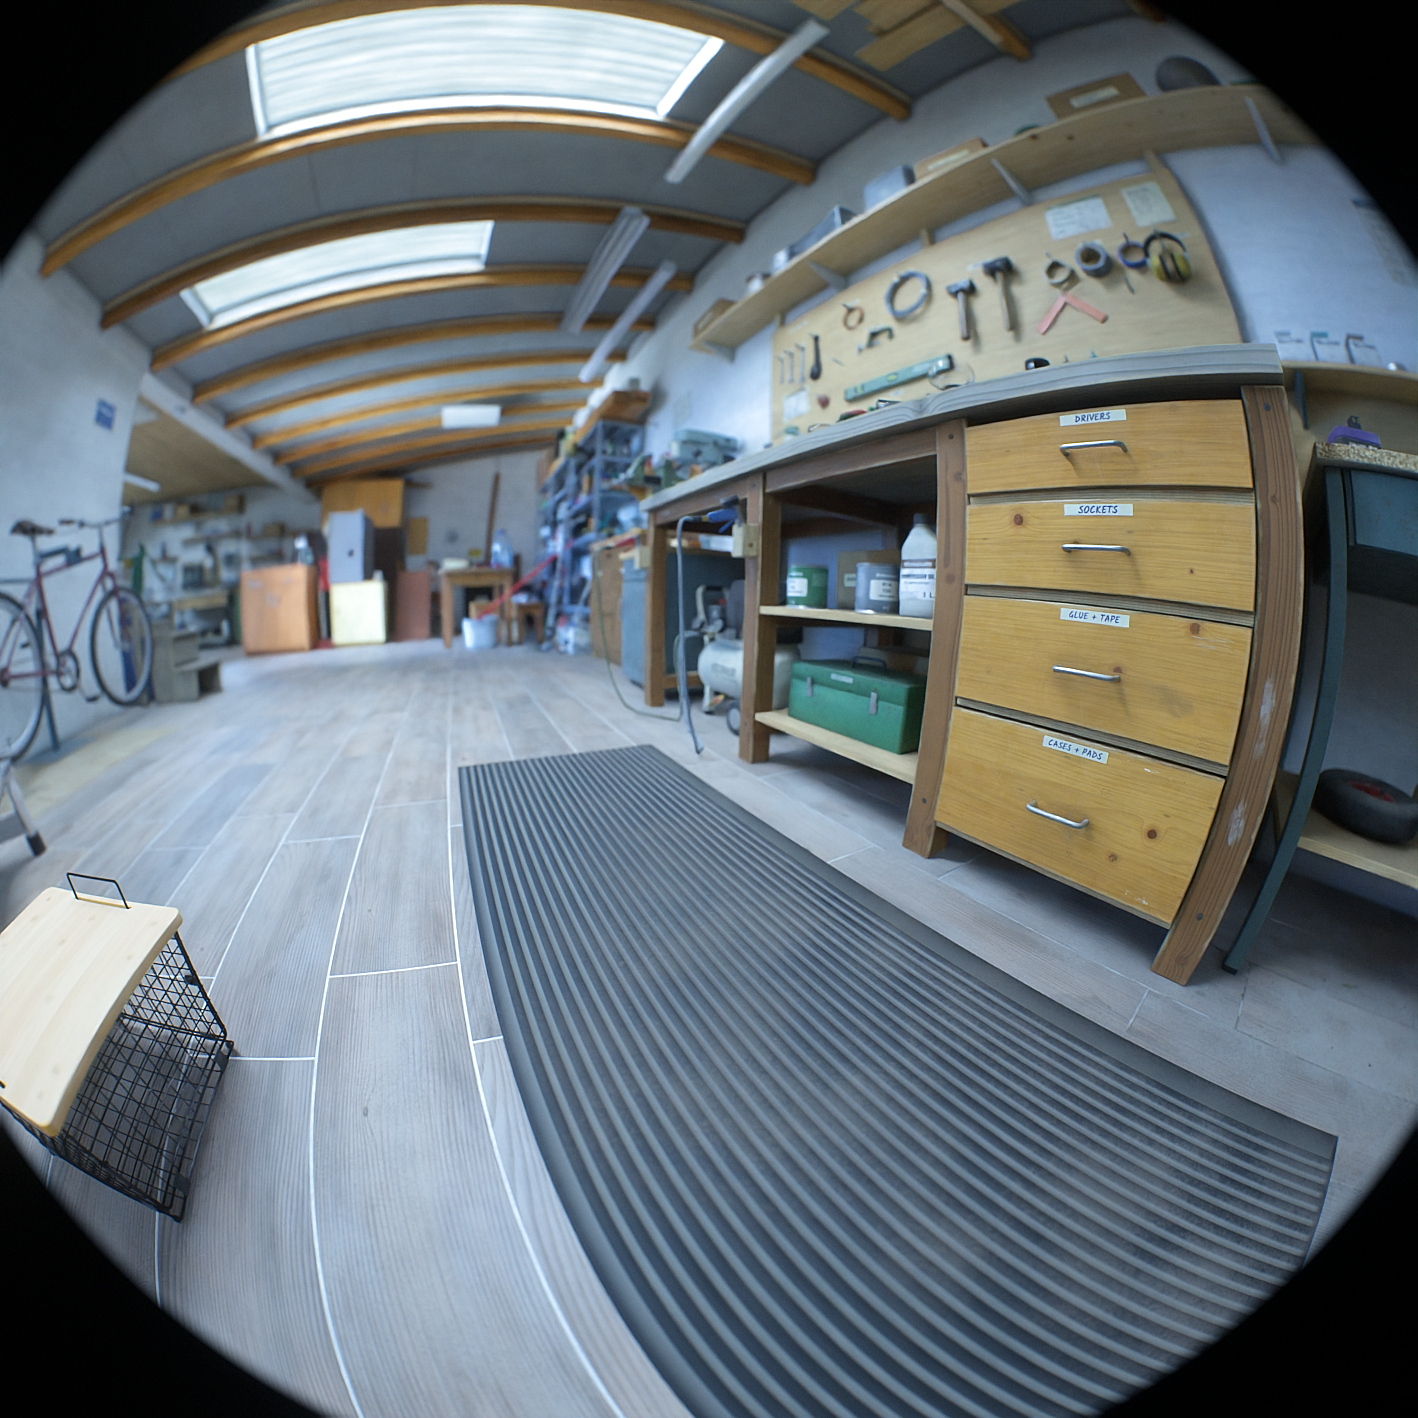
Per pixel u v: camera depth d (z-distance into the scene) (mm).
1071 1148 241
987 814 732
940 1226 205
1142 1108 248
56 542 746
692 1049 447
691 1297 163
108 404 851
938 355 1277
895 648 1402
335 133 538
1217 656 393
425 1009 451
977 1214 207
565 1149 303
